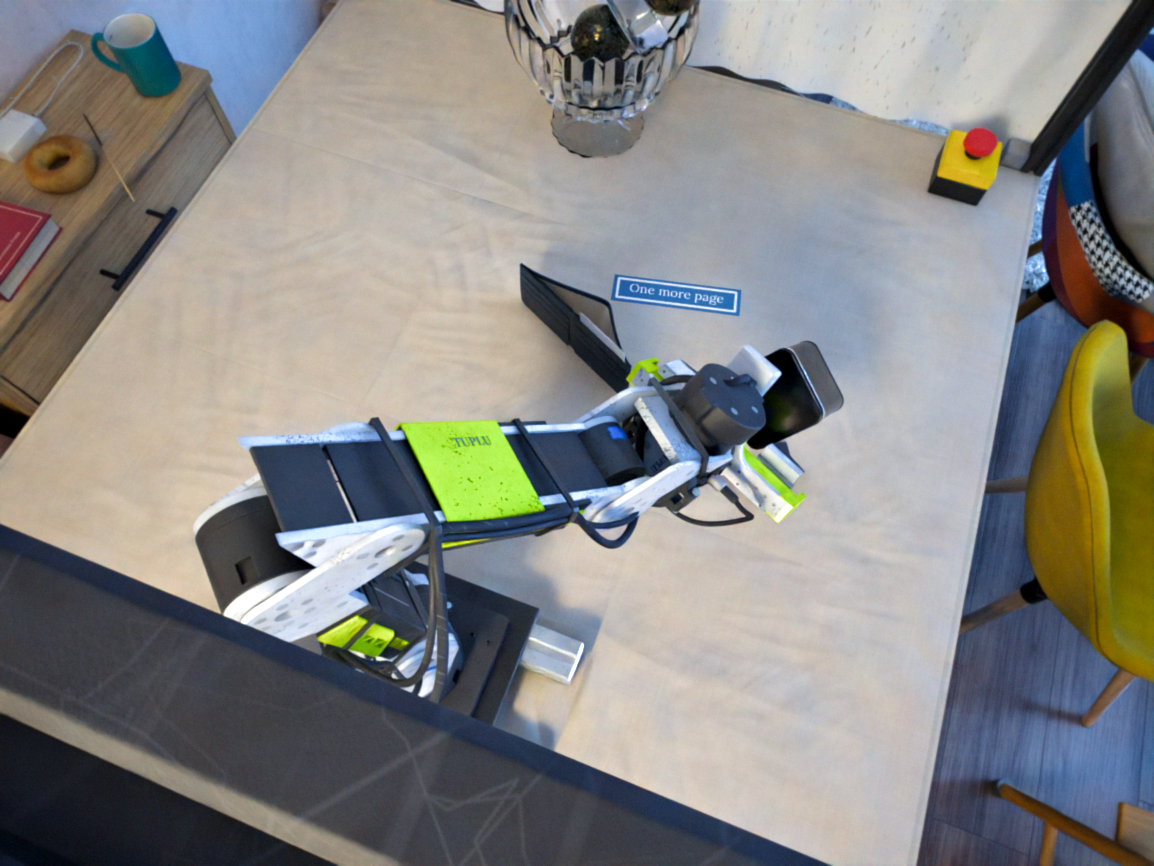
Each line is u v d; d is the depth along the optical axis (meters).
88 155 1.199
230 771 0.053
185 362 0.985
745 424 0.567
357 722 0.054
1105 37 0.956
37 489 0.915
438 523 0.405
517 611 0.814
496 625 0.793
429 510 0.408
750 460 0.690
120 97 1.289
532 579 0.875
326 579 0.404
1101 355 1.099
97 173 1.223
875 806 0.783
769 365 0.622
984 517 1.866
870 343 1.000
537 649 0.811
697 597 0.867
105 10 1.418
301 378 0.976
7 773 0.059
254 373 0.979
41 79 1.304
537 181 1.105
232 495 0.416
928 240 1.066
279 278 1.037
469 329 1.006
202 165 1.388
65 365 1.248
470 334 1.003
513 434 0.514
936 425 0.954
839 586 0.873
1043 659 1.732
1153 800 1.618
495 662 0.793
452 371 0.981
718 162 1.121
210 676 0.055
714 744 0.806
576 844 0.051
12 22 1.267
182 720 0.054
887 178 1.110
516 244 1.061
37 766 0.059
